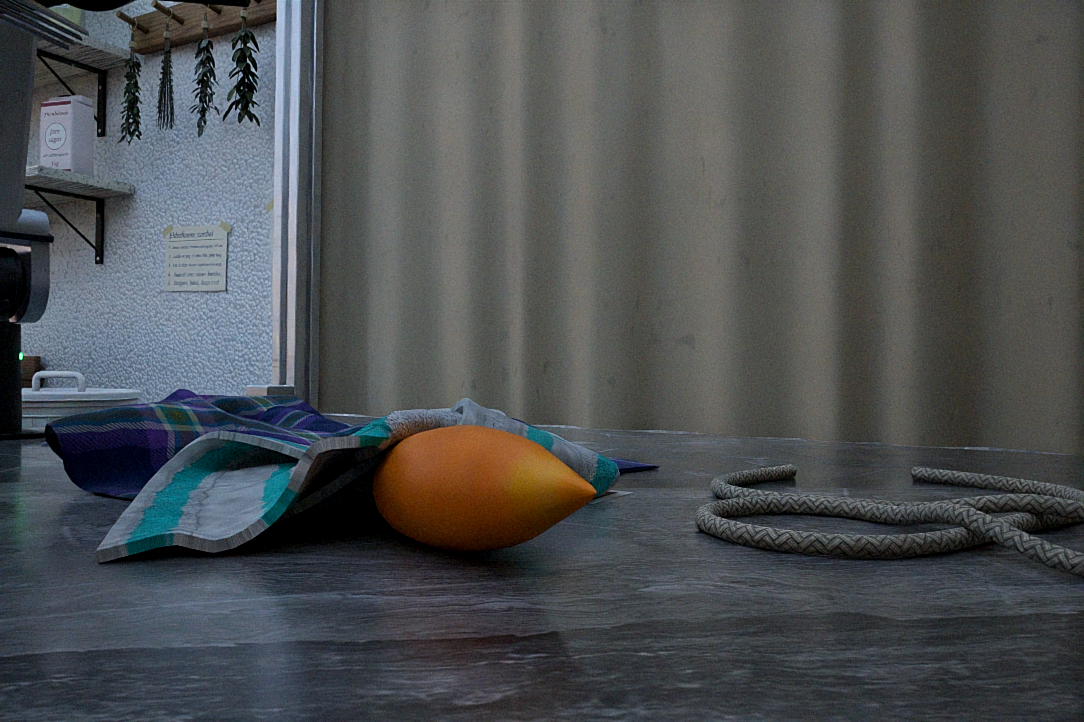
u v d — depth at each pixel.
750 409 0.802
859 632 0.208
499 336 0.960
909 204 0.732
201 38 1.792
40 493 0.405
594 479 0.399
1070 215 0.674
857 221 0.763
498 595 0.237
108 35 1.965
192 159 1.822
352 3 1.070
